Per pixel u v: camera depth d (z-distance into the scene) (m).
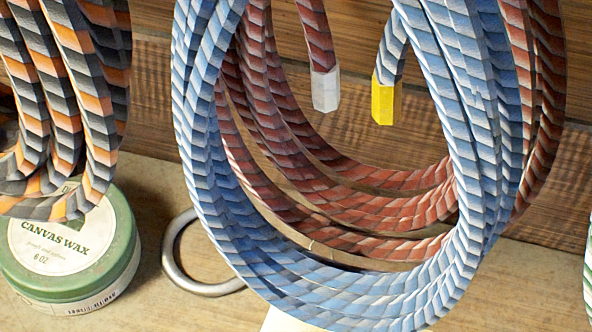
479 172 0.431
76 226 0.802
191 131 0.455
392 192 0.826
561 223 0.800
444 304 0.511
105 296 0.804
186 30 0.411
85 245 0.795
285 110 0.556
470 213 0.448
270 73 0.536
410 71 0.715
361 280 0.551
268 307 0.807
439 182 0.569
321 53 0.457
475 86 0.394
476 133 0.414
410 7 0.373
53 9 0.450
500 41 0.404
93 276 0.783
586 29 0.643
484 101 0.400
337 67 0.468
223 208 0.514
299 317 0.562
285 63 0.743
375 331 0.555
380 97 0.459
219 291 0.806
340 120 0.772
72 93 0.509
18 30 0.473
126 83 0.526
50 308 0.800
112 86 0.521
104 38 0.495
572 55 0.663
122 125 0.550
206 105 0.443
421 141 0.767
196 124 0.451
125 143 0.870
